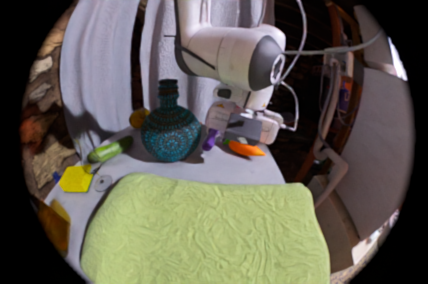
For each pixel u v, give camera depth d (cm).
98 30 21.6
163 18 43.6
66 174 11.3
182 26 12.3
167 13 41.9
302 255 7.4
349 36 48.3
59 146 21.2
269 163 30.2
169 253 8.9
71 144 29.8
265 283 5.3
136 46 66.4
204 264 8.3
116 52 43.2
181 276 6.3
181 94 70.1
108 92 43.5
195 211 14.6
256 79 12.7
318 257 6.0
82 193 12.4
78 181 12.0
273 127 27.7
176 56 16.1
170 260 8.1
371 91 26.3
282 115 170.2
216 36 11.8
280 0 55.8
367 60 22.6
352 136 48.3
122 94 58.5
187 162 28.5
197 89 64.7
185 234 11.8
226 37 11.2
